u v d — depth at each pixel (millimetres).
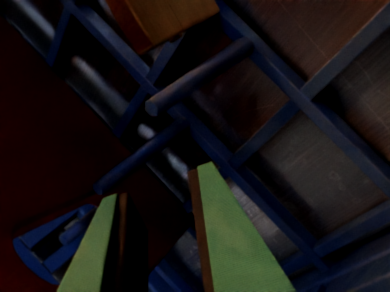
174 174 354
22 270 164
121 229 77
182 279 408
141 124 349
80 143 287
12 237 175
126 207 82
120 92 346
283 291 51
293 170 287
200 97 302
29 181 211
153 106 193
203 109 306
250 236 62
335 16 227
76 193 236
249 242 61
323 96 251
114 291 65
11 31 347
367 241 280
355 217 276
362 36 211
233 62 233
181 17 225
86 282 65
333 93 247
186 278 413
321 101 246
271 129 265
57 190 224
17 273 161
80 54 352
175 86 203
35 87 301
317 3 229
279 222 294
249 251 59
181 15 225
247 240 61
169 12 220
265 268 56
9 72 287
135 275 73
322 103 245
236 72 277
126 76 334
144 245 84
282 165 290
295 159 282
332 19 229
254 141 276
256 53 246
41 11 354
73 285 65
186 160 339
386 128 239
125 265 70
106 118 370
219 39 273
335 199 279
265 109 277
